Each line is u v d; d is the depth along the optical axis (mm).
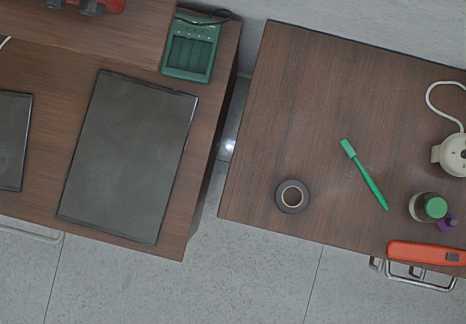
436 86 1458
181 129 1466
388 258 1447
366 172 1439
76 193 1462
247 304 2240
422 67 1460
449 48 1338
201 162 1473
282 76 1459
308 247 2245
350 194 1451
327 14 1330
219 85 1478
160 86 1470
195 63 1467
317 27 1442
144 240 1460
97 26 1019
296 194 1451
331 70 1459
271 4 1360
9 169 1464
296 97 1458
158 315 2238
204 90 1478
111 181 1463
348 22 1347
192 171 1473
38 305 2239
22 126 1466
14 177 1463
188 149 1474
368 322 2238
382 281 2242
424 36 1305
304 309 2239
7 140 1466
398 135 1455
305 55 1460
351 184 1452
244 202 1451
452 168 1365
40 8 1020
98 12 965
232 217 1450
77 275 2242
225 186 1452
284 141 1455
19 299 2240
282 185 1434
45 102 1477
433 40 1315
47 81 1479
